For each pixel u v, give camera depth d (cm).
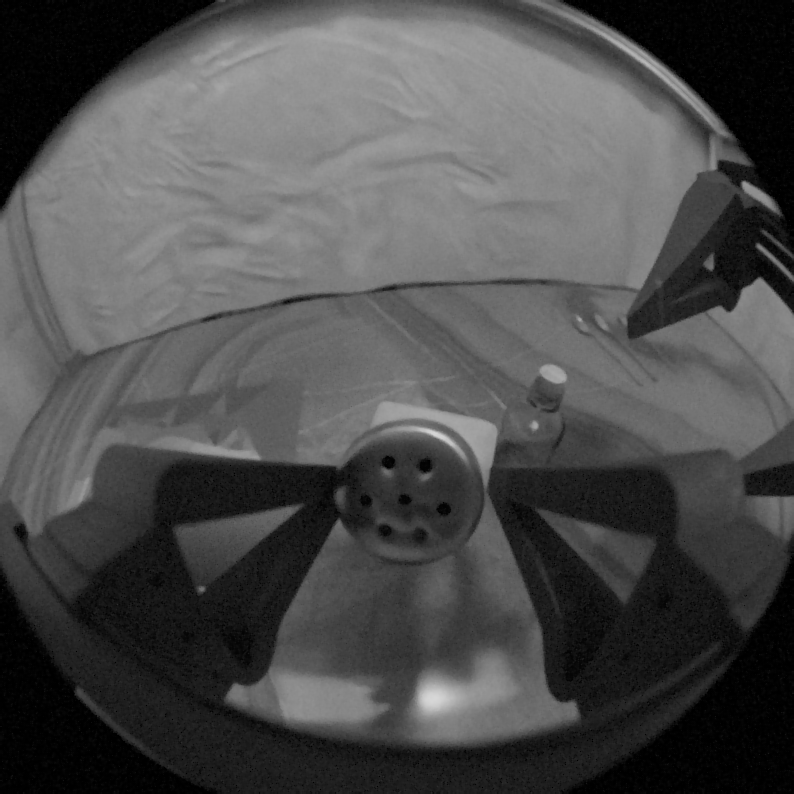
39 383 30.1
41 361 31.0
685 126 19.0
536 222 42.0
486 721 8.9
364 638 13.6
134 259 32.7
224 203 32.2
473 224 40.8
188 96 18.4
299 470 6.7
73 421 27.4
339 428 25.7
